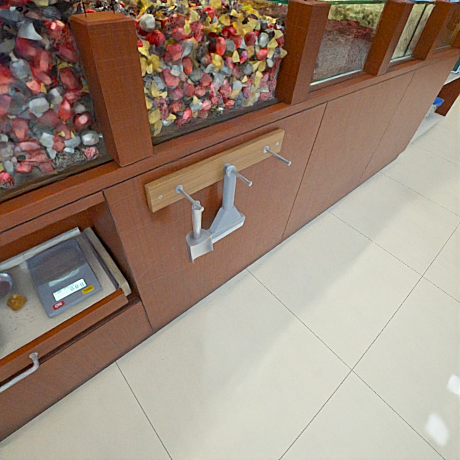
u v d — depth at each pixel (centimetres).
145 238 58.2
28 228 39.2
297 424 79.5
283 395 84.7
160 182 49.4
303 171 90.2
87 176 41.9
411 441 77.1
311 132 77.6
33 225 39.5
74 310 63.1
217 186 63.8
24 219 38.0
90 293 64.5
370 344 96.7
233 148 58.4
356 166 125.9
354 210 145.1
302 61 56.2
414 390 86.7
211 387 85.4
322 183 109.3
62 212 41.4
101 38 30.7
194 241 55.9
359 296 109.9
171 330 97.2
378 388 86.9
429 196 157.2
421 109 143.0
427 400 84.7
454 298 111.0
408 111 128.9
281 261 120.0
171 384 85.5
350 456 74.5
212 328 98.4
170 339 95.0
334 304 107.0
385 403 83.9
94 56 31.4
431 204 152.3
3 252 67.8
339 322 102.0
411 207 149.4
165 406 81.3
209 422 79.1
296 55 56.0
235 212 68.5
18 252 70.6
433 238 134.1
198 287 91.4
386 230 136.1
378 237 132.6
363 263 121.3
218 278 98.1
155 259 65.3
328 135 86.1
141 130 41.8
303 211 114.6
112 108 36.7
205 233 57.5
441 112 216.8
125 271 70.4
